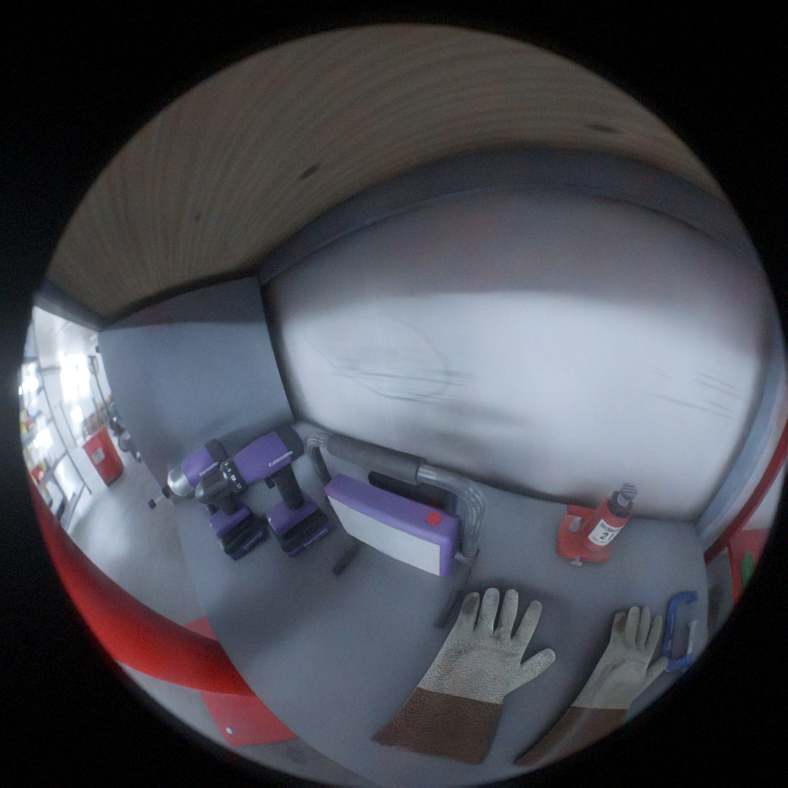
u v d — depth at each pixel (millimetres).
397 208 271
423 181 224
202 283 456
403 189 245
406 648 190
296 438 324
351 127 101
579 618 159
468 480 156
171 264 230
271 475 301
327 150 137
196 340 457
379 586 291
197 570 254
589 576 216
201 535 344
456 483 153
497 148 139
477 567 303
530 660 125
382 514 212
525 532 342
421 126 110
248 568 298
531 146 113
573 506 284
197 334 455
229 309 526
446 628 214
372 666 162
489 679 115
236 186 137
